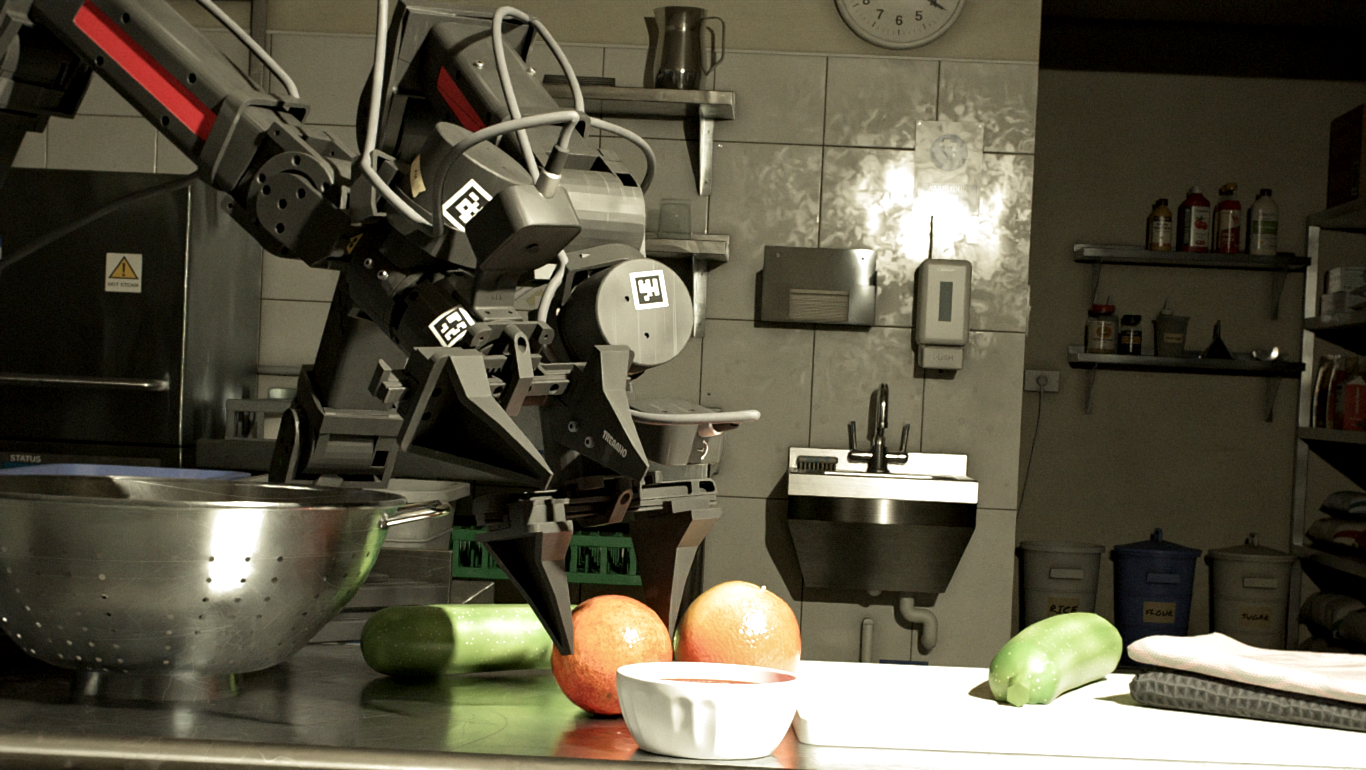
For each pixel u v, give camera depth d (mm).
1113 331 8641
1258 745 1402
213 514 1380
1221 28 8826
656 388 5676
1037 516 8899
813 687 1545
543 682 1631
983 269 5643
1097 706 1510
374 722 1410
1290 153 8831
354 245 1413
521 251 1329
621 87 5371
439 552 3252
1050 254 8869
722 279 5663
